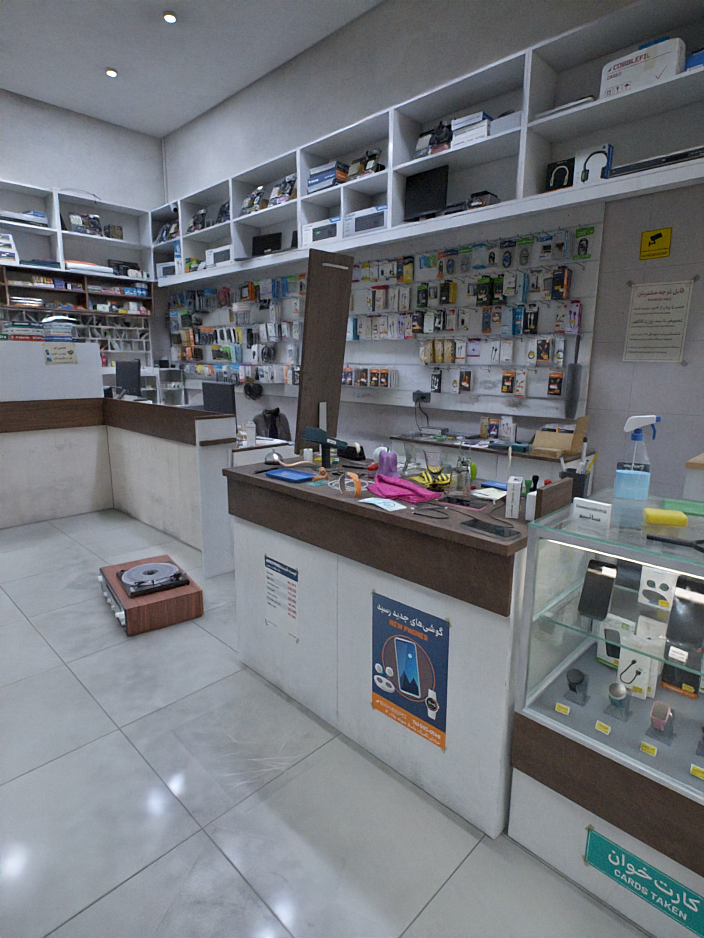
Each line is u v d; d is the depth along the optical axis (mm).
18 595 3023
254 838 1496
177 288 6330
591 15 2874
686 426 2826
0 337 4047
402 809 1597
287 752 1826
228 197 5366
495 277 3443
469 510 1585
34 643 2514
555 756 1341
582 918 1287
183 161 5913
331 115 4284
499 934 1250
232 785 1682
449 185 3607
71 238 5604
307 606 1960
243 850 1459
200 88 5019
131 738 1886
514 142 3079
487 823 1502
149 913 1292
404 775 1717
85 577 3280
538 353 3251
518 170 2941
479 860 1435
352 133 3839
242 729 1938
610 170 2626
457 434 3637
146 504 4309
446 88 3198
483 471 3253
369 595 1715
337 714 1923
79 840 1486
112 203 5628
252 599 2226
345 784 1690
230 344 5588
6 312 5236
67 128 5482
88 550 3744
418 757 1660
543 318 3258
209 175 5599
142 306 6297
